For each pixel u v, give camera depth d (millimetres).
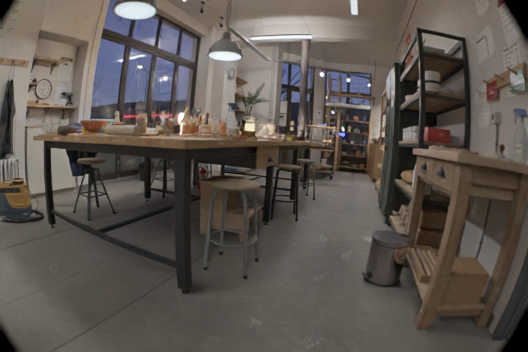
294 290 1430
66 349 670
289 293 1396
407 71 2087
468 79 1462
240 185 1531
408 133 2294
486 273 864
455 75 1757
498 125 1075
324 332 1047
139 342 863
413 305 1190
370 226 2666
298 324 1113
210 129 3057
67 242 1619
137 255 1664
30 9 1757
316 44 6414
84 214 2294
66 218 1670
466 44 1415
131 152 1318
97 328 868
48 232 1696
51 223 1783
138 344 849
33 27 1912
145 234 2057
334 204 3608
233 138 1539
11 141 1986
